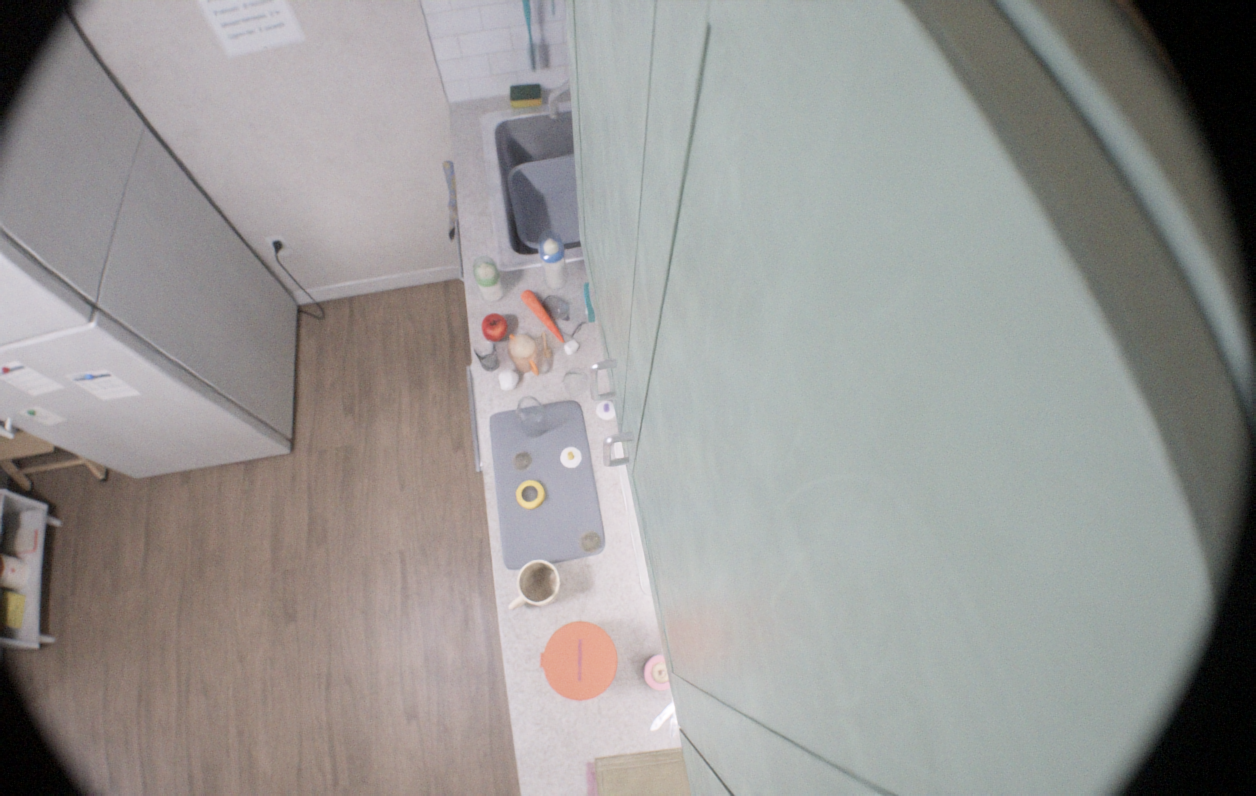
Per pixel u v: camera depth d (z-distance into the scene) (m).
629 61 0.304
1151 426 0.057
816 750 0.191
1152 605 0.057
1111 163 0.072
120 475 2.201
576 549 1.199
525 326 1.417
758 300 0.183
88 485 2.182
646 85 0.275
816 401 0.152
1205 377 0.059
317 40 1.456
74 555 2.066
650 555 0.659
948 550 0.100
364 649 1.955
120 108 1.394
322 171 1.877
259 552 2.085
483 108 1.719
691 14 0.189
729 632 0.305
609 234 0.542
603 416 1.317
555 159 1.724
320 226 2.111
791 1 0.120
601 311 0.770
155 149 1.556
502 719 1.868
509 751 1.829
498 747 1.834
